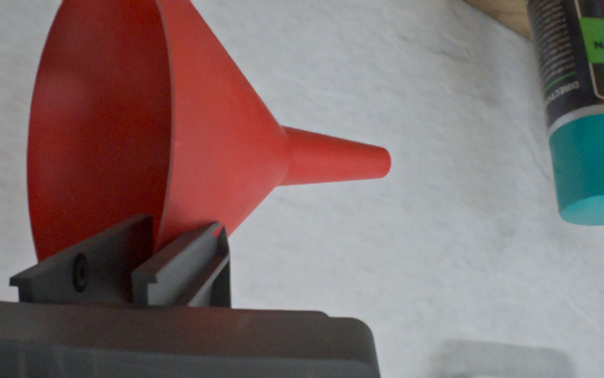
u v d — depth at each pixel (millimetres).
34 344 80
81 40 230
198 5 356
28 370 80
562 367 451
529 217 477
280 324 92
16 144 274
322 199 366
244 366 79
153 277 113
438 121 446
